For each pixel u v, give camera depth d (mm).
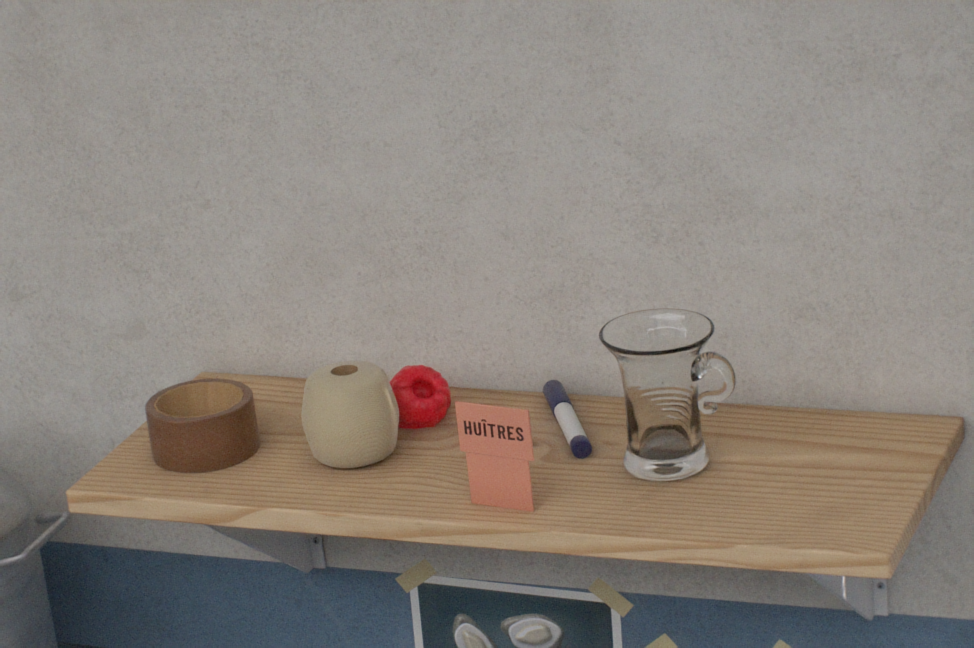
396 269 2603
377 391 2452
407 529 2375
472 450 2366
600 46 2445
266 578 2791
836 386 2487
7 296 2774
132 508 2471
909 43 2342
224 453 2497
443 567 2710
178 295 2700
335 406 2443
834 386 2488
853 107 2382
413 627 2748
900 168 2388
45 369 2791
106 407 2782
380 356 2645
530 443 2335
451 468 2457
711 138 2440
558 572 2665
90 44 2629
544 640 2699
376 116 2549
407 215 2577
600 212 2506
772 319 2485
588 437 2489
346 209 2598
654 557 2299
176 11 2582
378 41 2520
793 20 2371
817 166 2414
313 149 2586
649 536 2297
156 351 2734
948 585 2522
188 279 2689
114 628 2886
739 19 2389
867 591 2525
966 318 2418
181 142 2634
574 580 2662
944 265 2407
